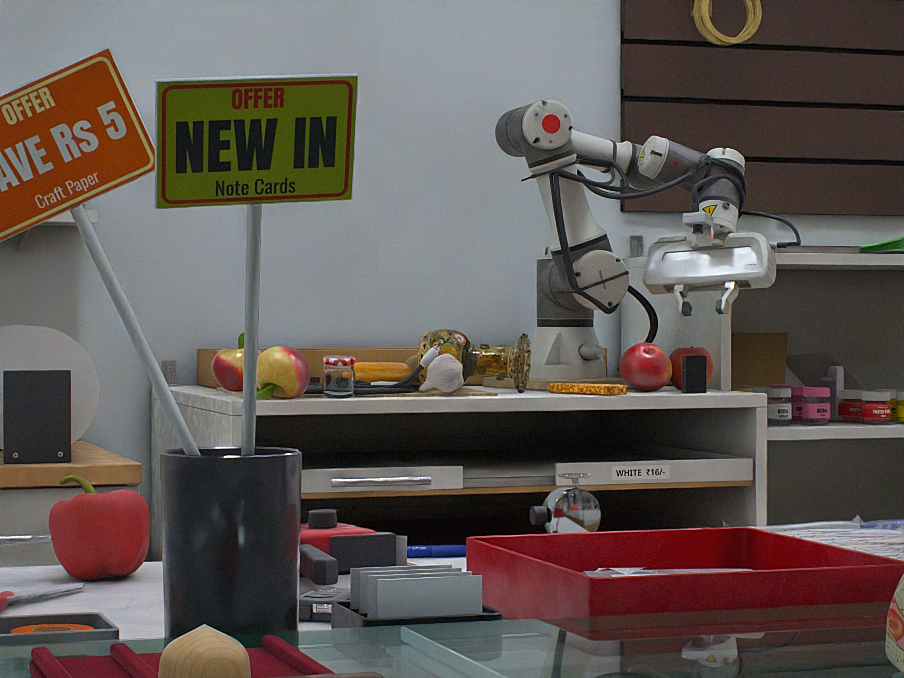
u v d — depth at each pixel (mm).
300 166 1139
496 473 2990
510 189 3556
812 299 3731
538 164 3096
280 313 3431
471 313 3537
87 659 1057
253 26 3411
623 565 1561
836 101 3732
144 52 3354
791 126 3704
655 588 1300
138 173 1182
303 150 1134
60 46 3312
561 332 3214
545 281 3212
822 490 3742
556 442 3568
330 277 3458
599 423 3604
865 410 3398
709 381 3148
